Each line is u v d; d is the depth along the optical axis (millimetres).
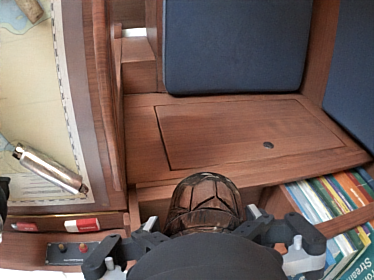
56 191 381
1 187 326
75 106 313
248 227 148
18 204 381
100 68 267
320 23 644
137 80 728
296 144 552
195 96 743
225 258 77
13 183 356
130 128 592
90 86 304
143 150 524
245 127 607
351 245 354
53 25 251
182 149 529
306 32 667
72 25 257
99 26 241
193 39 628
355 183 487
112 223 445
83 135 338
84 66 288
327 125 632
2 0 213
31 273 309
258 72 715
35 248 395
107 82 279
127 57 729
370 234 373
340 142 563
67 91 299
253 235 142
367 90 472
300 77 753
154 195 422
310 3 615
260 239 151
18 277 297
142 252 176
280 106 711
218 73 694
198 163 493
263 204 510
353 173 519
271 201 493
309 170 476
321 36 655
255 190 500
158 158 503
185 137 566
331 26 599
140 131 582
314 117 666
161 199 418
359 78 492
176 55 647
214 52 656
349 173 516
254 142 555
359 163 496
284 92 802
